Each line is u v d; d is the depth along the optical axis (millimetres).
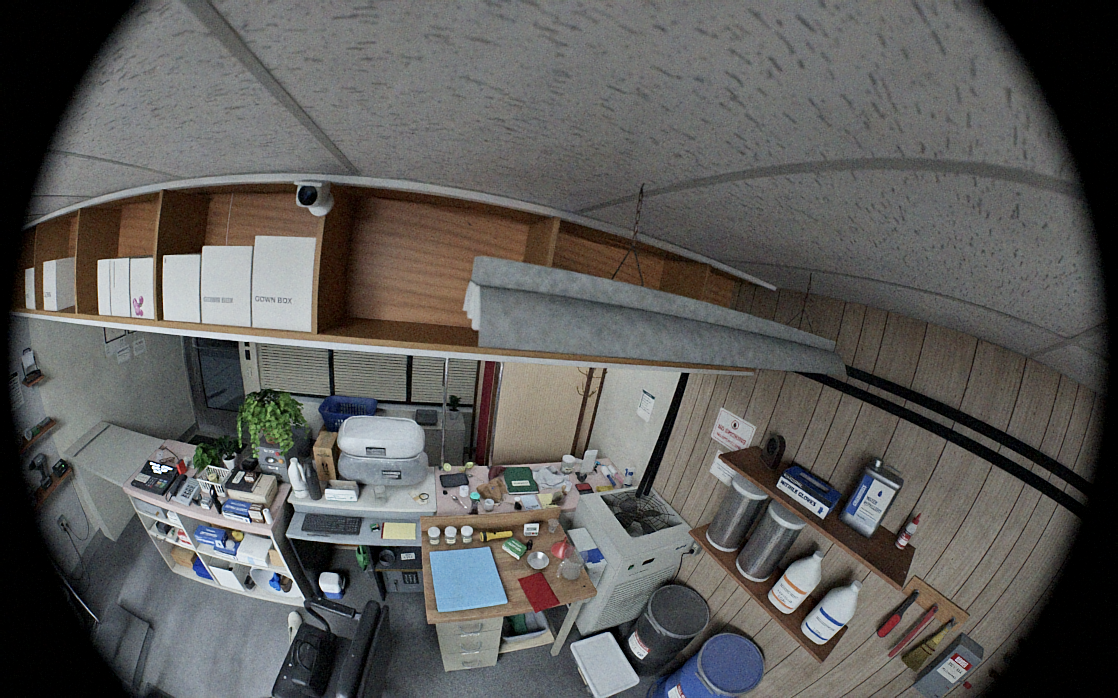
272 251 599
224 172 432
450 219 991
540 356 957
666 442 1815
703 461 1664
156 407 1464
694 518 1647
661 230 848
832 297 1019
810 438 1087
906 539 529
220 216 639
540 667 1350
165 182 343
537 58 200
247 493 1074
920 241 250
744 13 98
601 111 283
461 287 1075
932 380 607
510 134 379
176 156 242
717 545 1220
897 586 402
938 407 545
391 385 3078
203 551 867
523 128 355
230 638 671
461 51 191
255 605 1010
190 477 940
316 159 473
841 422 960
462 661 1158
